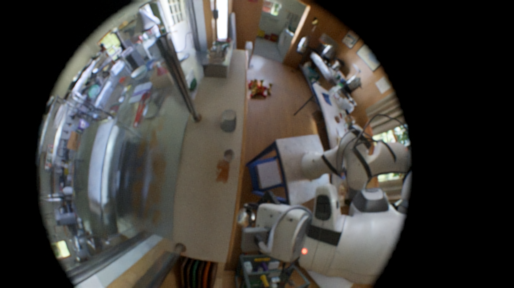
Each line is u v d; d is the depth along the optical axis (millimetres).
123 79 1653
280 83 1593
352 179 188
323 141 1469
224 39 476
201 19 244
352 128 187
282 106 1522
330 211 77
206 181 473
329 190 86
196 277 472
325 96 739
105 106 1591
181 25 689
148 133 498
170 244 409
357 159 170
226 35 835
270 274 781
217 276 698
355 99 589
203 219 455
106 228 245
